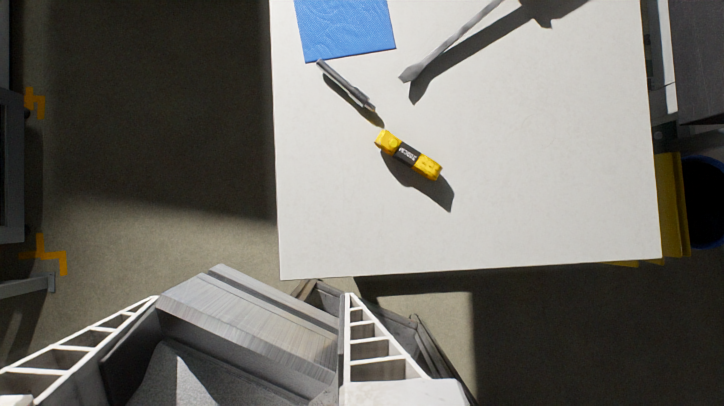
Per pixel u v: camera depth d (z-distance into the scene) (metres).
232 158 1.170
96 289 1.126
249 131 1.178
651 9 0.548
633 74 0.465
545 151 0.453
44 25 1.158
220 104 1.177
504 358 1.187
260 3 1.202
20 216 1.051
